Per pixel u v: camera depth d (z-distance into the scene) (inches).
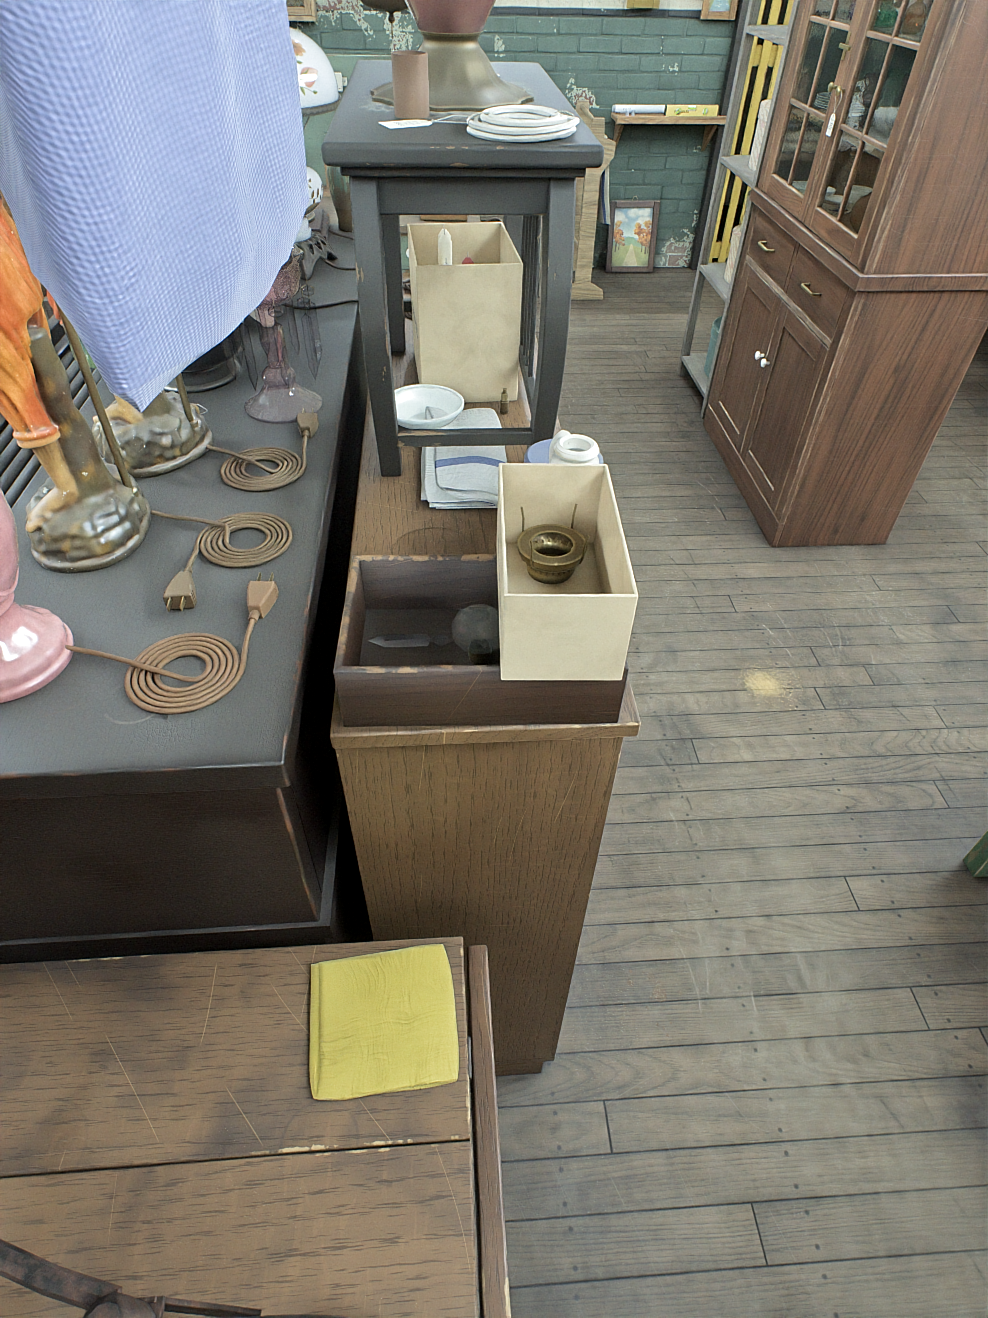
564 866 36.16
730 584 99.57
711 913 66.40
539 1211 50.93
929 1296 48.29
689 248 187.73
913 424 93.84
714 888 68.13
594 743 29.77
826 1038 59.18
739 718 82.77
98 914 31.80
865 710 83.99
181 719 25.99
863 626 94.08
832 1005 60.99
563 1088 56.26
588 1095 55.96
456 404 44.44
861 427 93.62
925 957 63.99
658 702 84.24
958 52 68.24
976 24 66.96
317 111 50.03
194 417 37.85
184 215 7.29
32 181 6.17
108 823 27.40
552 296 32.09
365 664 29.96
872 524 104.14
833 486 99.36
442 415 44.09
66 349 51.06
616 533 26.26
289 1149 27.86
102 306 6.77
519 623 23.90
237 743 25.29
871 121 79.58
